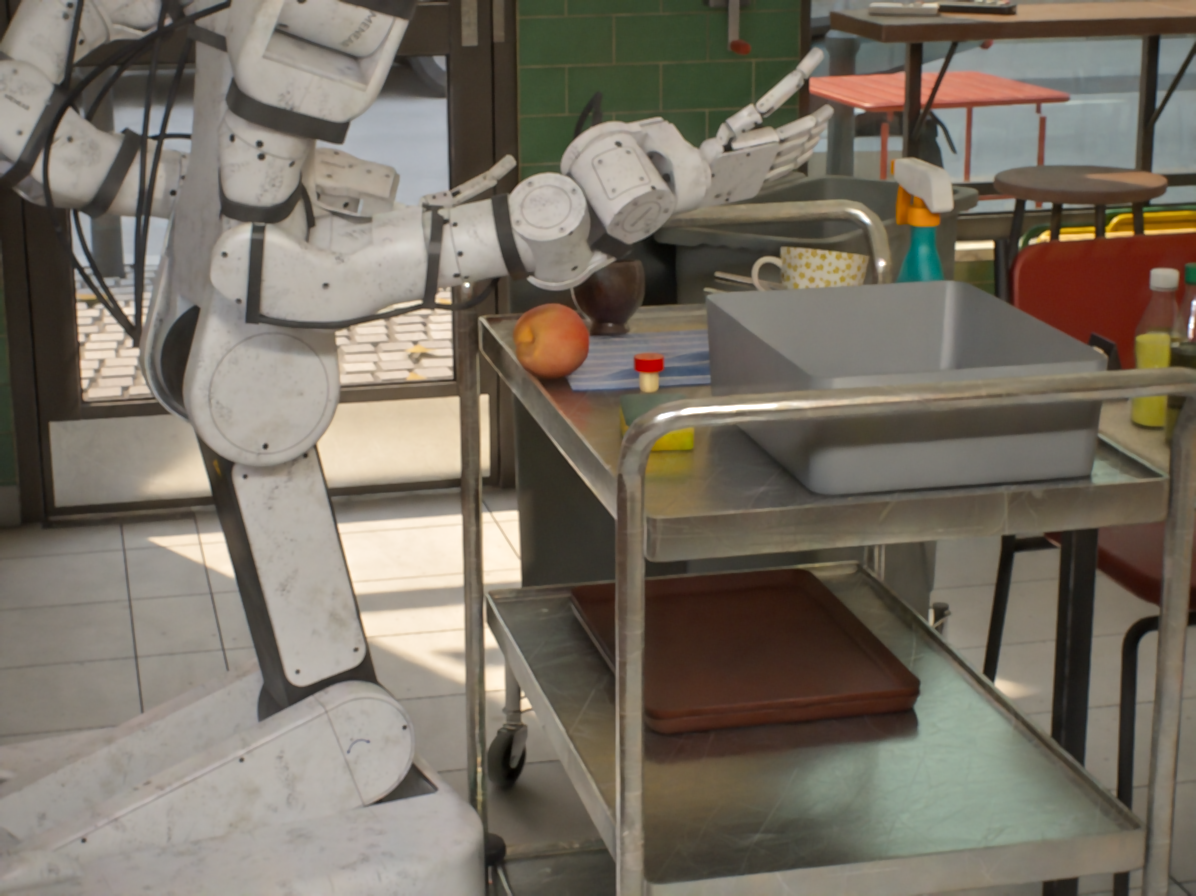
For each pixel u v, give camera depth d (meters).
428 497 4.875
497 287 4.813
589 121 4.740
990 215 5.100
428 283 2.221
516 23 4.668
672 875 2.055
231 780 2.419
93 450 4.709
